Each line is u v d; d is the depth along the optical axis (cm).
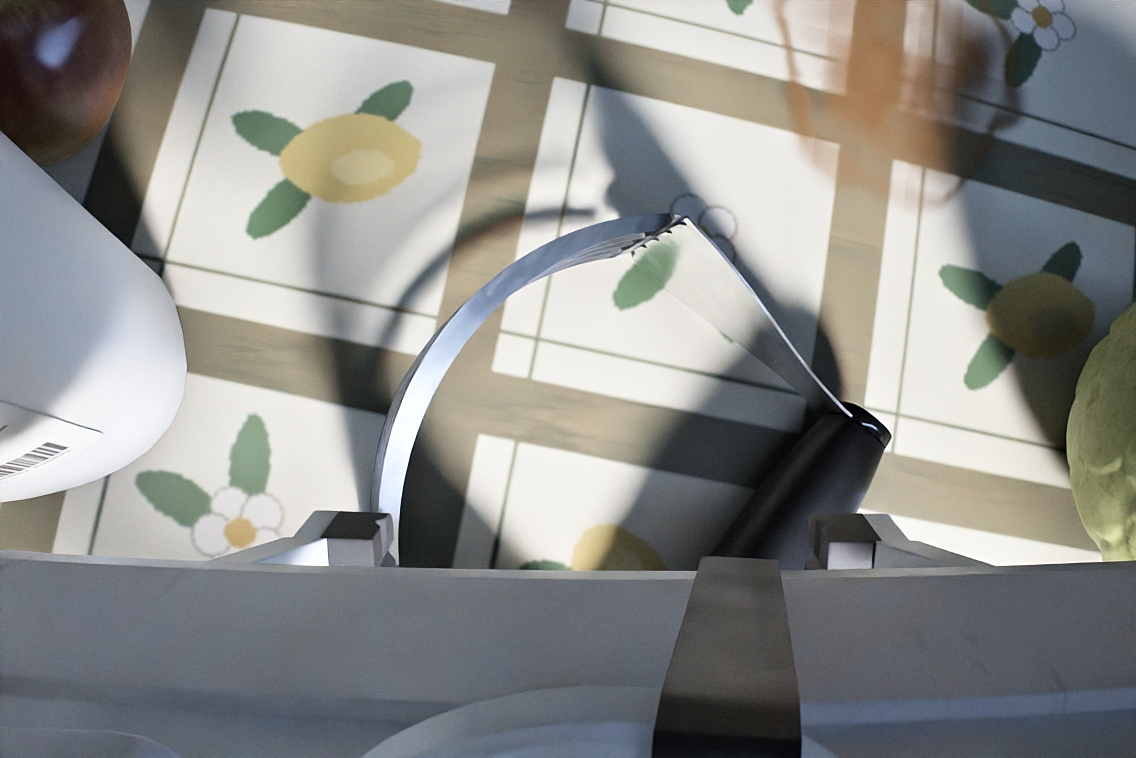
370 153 27.4
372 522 17.9
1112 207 30.0
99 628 11.5
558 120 28.2
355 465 25.9
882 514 18.1
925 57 29.9
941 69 29.9
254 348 26.3
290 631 11.6
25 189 15.7
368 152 27.4
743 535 24.6
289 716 10.3
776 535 24.1
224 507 25.3
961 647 11.1
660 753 7.0
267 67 27.5
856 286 28.5
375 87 27.8
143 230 26.3
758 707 7.4
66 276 17.0
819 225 28.5
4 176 14.8
